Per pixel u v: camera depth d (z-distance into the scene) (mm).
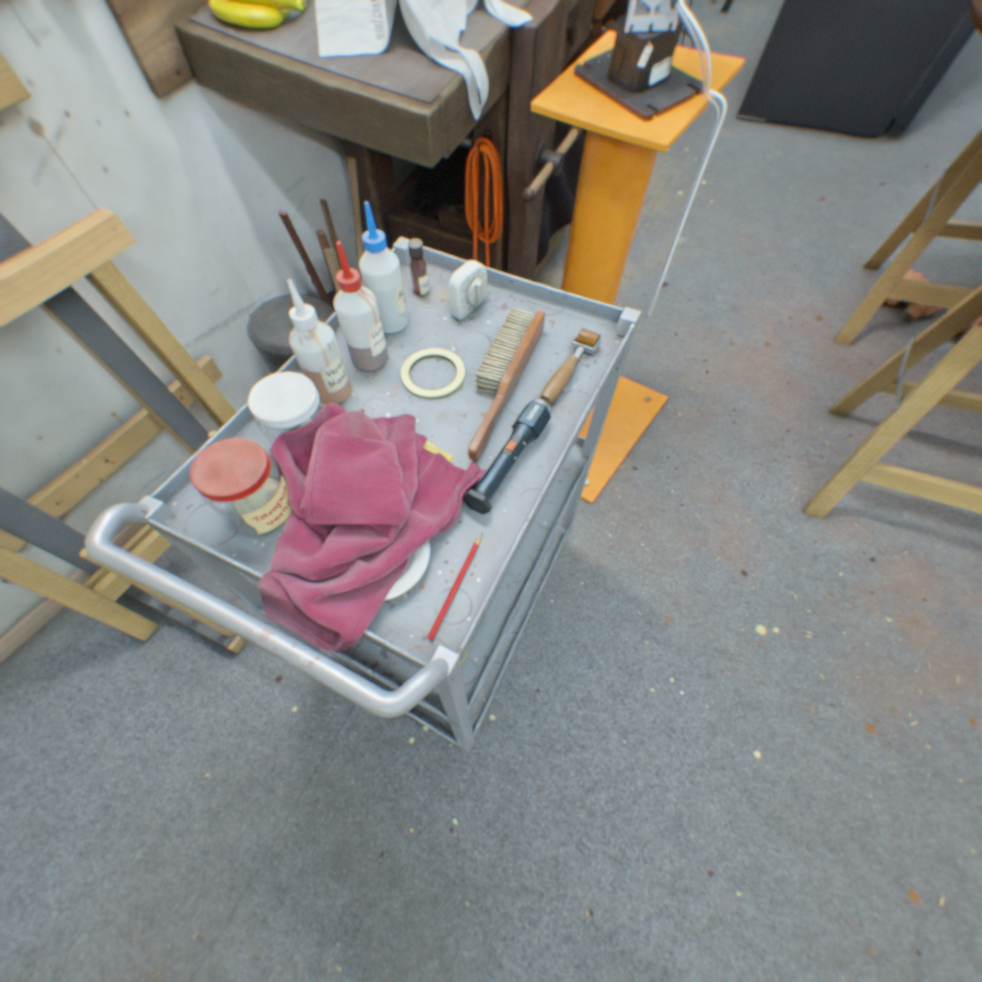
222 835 1198
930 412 1733
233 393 1682
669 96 972
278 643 534
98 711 1339
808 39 2379
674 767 1233
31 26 1044
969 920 1128
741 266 2136
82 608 1252
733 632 1386
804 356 1878
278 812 1211
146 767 1272
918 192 2282
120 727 1318
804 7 2334
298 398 667
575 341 827
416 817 1194
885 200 2274
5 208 1078
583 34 1670
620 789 1212
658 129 944
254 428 770
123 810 1234
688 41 3034
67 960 1126
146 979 1103
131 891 1165
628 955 1086
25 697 1366
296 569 591
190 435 1398
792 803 1204
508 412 775
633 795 1207
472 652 922
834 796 1212
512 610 959
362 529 642
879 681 1328
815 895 1133
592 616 1412
